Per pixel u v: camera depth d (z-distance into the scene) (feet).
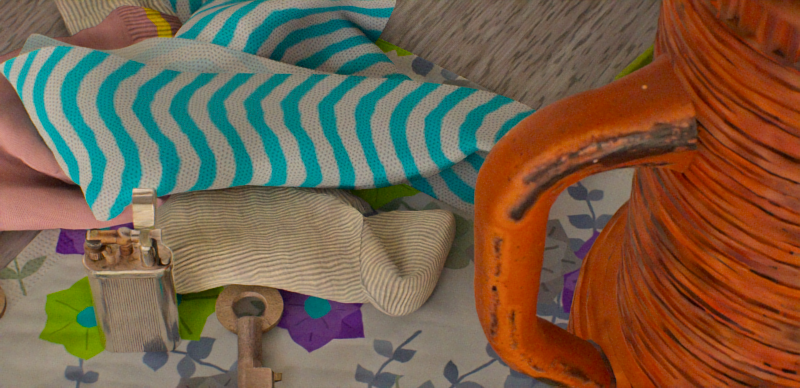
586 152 1.888
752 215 1.900
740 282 1.970
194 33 3.032
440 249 2.832
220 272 2.815
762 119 1.813
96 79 2.944
